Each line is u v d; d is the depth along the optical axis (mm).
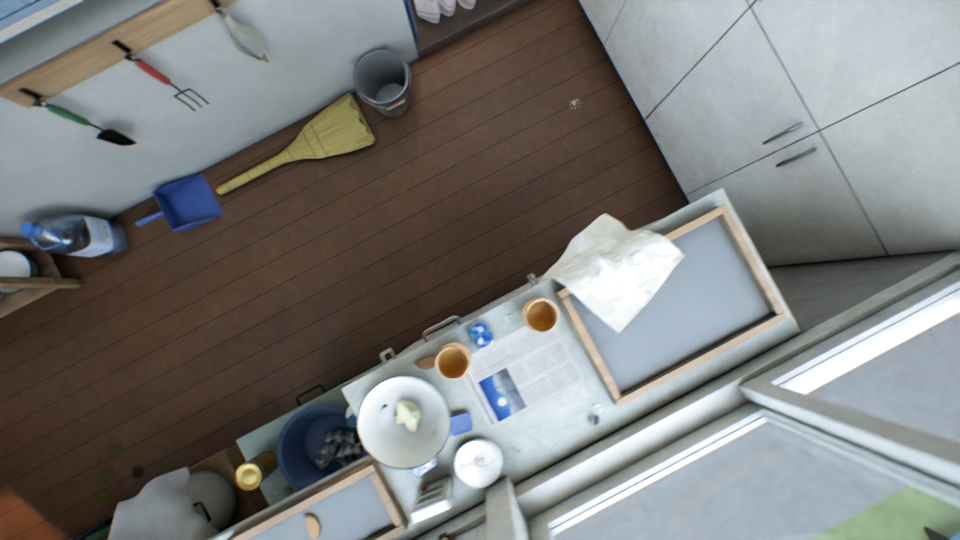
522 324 922
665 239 891
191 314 1871
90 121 1348
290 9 1324
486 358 920
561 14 1902
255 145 1888
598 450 878
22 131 1262
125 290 1873
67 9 1100
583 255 944
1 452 1857
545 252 1878
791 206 1290
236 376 1865
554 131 1890
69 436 1859
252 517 922
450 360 904
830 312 948
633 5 1507
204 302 1872
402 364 920
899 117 896
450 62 1897
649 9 1441
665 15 1385
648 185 1885
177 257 1877
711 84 1347
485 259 1877
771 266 1530
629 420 918
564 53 1898
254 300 1873
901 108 884
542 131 1890
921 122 863
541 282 937
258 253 1877
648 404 919
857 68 925
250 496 1654
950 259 902
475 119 1891
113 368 1866
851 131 1006
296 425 1324
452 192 1884
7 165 1350
